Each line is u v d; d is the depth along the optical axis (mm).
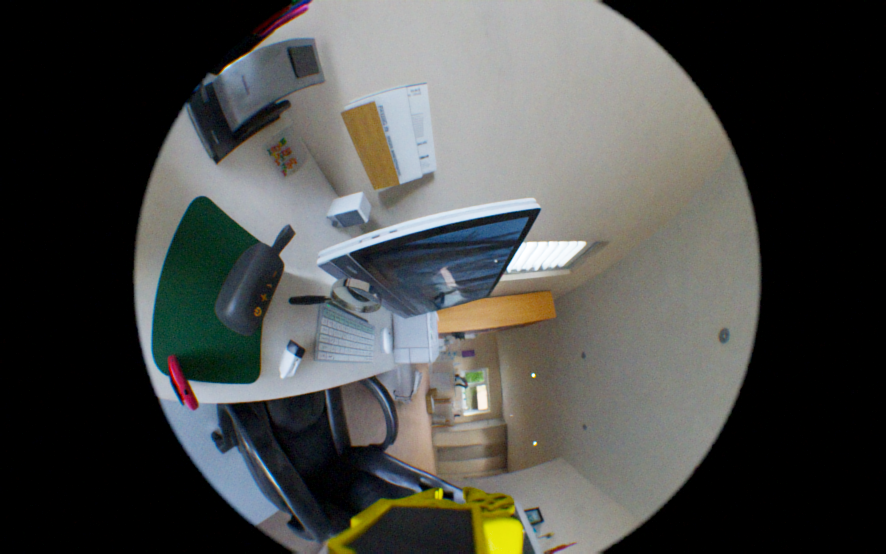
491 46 116
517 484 1075
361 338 472
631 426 550
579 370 1537
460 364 5678
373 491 255
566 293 1913
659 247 595
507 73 167
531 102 220
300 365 229
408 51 124
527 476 1180
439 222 247
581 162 343
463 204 531
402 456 1844
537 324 2778
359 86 171
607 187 406
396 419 558
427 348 752
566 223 625
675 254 459
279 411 242
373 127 219
